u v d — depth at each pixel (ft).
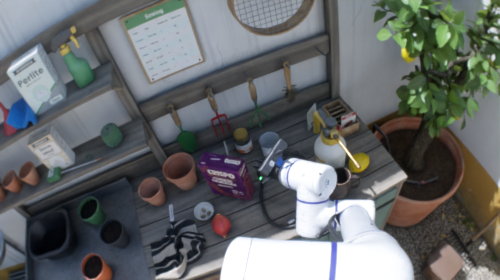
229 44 3.825
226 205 4.066
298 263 1.220
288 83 4.248
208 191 4.256
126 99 3.582
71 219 4.254
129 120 4.008
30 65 2.392
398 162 5.628
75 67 2.713
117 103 3.754
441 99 3.183
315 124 4.020
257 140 4.721
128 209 4.243
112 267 3.639
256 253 1.292
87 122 3.739
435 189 5.062
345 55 4.669
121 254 3.763
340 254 1.227
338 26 4.014
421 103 3.273
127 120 3.994
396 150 5.813
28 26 2.548
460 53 3.880
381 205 4.040
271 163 3.216
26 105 2.851
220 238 3.761
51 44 2.451
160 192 4.026
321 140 3.756
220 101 4.401
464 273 4.956
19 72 2.364
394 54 5.067
